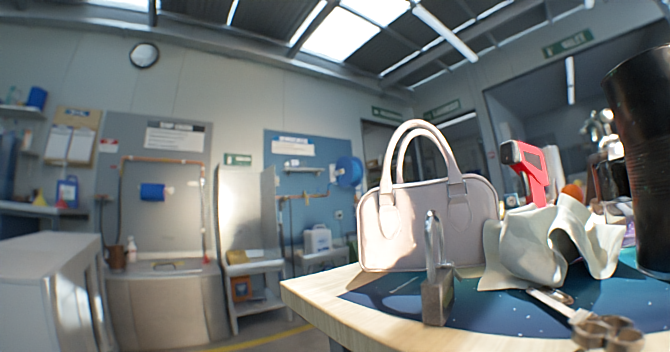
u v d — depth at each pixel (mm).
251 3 2069
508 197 855
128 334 761
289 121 2611
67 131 1106
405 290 250
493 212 286
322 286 295
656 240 90
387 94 3647
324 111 2973
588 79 3157
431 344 133
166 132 1724
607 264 140
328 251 2015
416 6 1904
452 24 2628
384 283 285
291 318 1502
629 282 101
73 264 346
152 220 1487
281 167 2396
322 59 3067
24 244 287
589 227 201
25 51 801
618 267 132
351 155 3056
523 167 388
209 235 1768
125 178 1411
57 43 1054
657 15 1104
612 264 130
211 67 2139
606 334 60
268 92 2521
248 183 2132
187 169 1787
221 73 2201
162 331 903
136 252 1278
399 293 244
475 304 178
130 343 745
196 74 2020
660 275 78
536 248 182
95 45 1340
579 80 3223
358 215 374
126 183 1409
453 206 308
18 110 716
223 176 1992
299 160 2554
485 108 3173
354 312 207
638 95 110
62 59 1101
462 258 290
